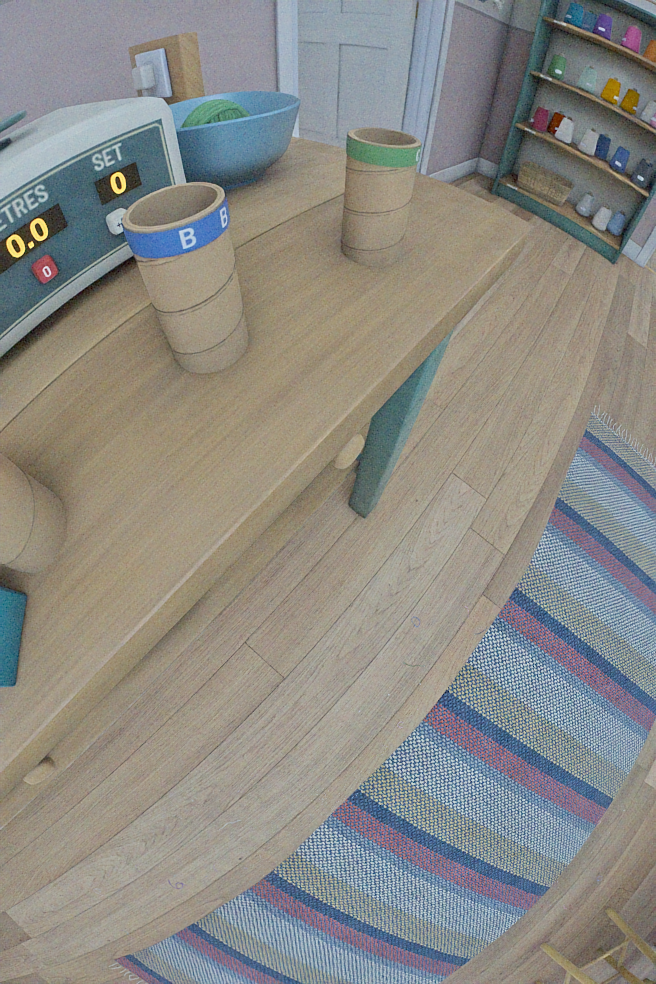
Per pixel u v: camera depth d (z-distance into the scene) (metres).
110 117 0.140
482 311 1.305
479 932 0.376
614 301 1.429
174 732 0.692
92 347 0.201
